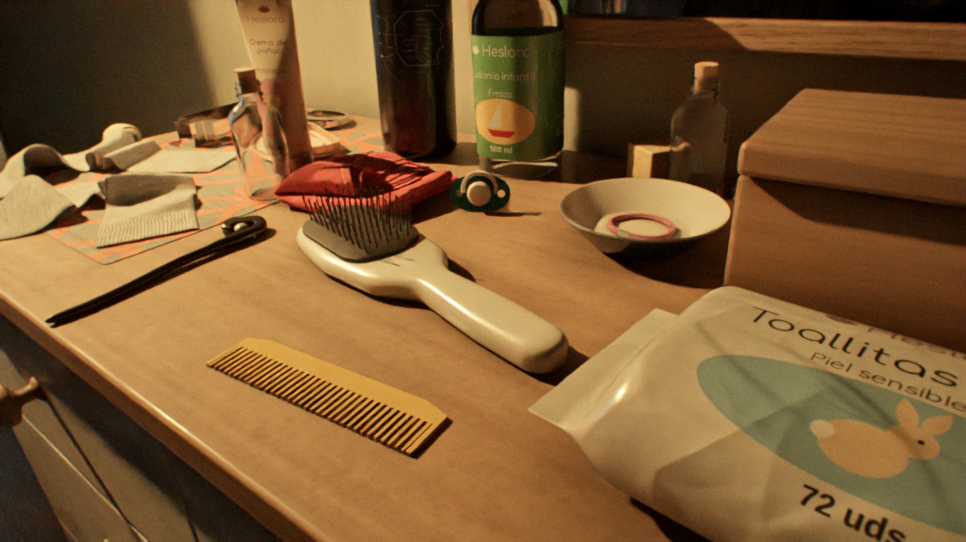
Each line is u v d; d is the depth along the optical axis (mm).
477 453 244
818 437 167
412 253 367
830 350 196
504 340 289
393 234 383
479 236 430
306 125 536
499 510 219
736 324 211
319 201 469
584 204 429
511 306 308
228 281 384
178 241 443
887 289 293
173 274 396
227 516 304
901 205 276
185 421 268
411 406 267
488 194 459
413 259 360
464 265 391
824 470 161
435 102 569
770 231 313
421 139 579
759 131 316
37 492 1379
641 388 193
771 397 180
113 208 500
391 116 576
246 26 509
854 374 184
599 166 556
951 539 143
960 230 267
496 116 515
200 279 388
